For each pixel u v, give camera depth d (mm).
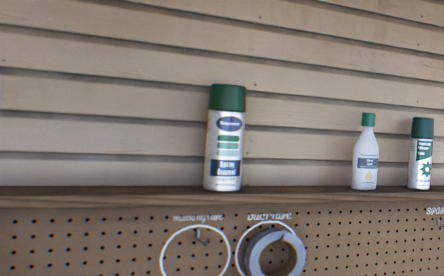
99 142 947
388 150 1295
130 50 970
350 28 1217
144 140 990
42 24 886
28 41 881
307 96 1167
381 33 1265
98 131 947
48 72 902
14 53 868
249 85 1093
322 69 1190
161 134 1007
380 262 1266
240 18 1073
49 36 898
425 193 1215
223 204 961
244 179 1100
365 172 1161
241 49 1079
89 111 934
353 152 1168
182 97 1025
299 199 1042
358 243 1229
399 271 1298
